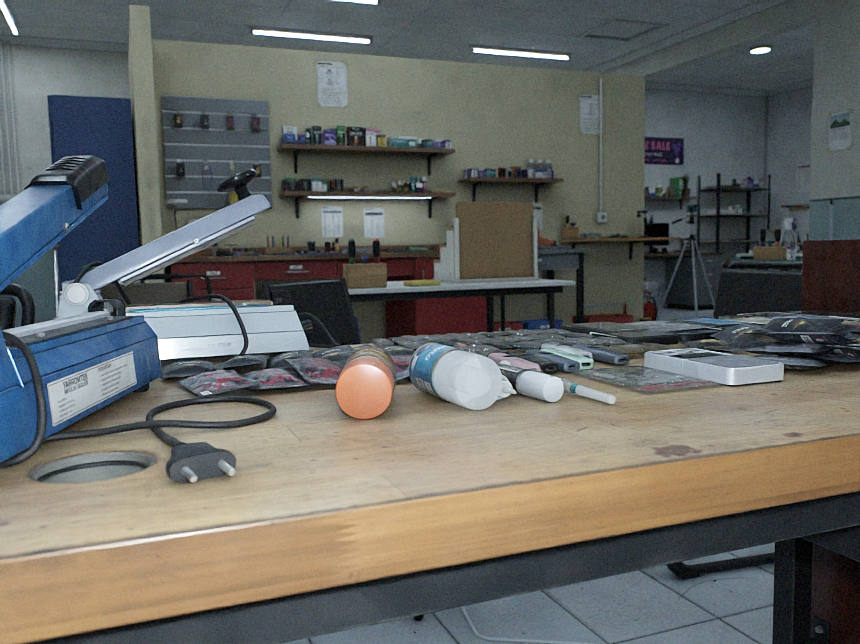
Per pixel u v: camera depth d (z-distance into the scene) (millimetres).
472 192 5634
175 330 814
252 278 4475
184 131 4855
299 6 6712
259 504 361
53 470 446
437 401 596
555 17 7184
